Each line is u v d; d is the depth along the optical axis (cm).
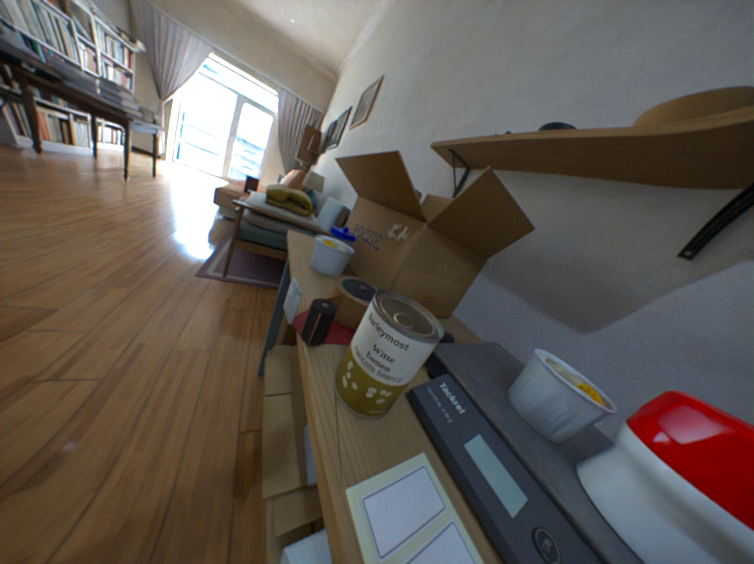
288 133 448.4
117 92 161.5
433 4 113.0
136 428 49.0
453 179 73.6
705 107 20.7
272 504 39.5
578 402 16.9
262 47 351.2
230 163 443.9
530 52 53.6
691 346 24.0
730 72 25.6
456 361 26.3
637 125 25.9
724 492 9.5
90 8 208.1
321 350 23.1
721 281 23.0
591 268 36.6
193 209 213.0
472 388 22.1
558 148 36.0
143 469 43.1
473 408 20.2
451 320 54.5
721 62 26.3
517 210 33.4
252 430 64.1
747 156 19.9
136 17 262.0
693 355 23.7
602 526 12.0
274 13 293.9
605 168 33.4
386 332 14.7
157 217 159.9
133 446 45.6
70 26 170.7
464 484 14.4
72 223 103.5
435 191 80.8
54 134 174.8
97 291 77.3
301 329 22.9
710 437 10.2
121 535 34.2
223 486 48.1
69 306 66.0
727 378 21.5
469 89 74.0
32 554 30.8
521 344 45.1
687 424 11.1
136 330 72.8
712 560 9.9
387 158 28.0
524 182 51.1
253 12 307.7
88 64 215.3
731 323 21.9
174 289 101.8
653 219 29.5
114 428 46.5
